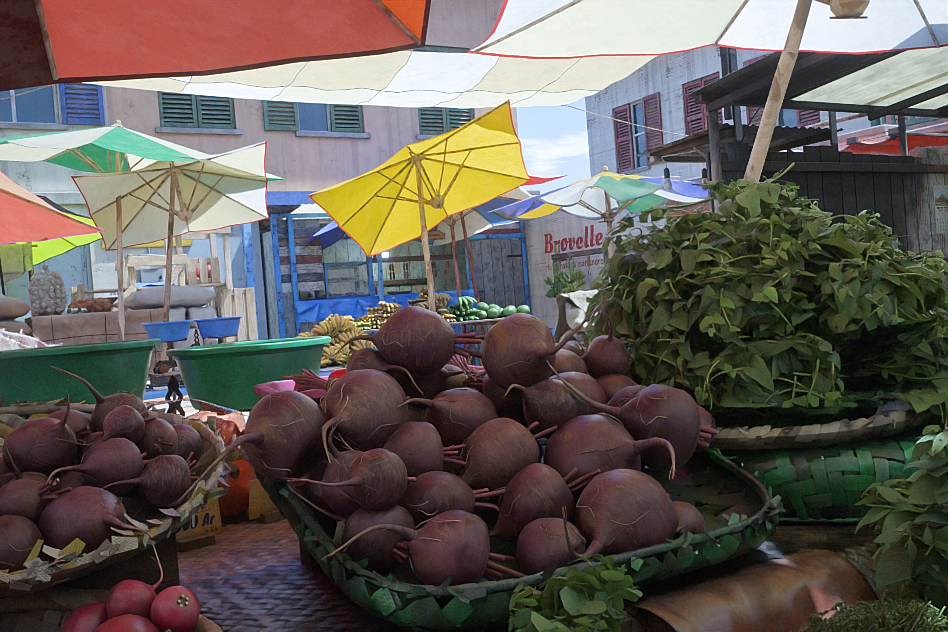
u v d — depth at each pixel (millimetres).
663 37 3833
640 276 1322
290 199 11481
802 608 883
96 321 7469
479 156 7427
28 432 850
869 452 1140
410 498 882
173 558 940
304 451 910
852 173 6174
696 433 996
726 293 1185
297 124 11506
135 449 862
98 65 2251
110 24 2189
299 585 1006
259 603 957
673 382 1202
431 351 1040
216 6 2249
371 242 7884
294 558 1130
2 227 6075
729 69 5726
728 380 1183
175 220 8020
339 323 6707
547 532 841
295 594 980
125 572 916
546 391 1022
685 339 1242
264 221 11384
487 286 12385
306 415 909
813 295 1248
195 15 2240
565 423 1003
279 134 11432
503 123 6798
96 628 698
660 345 1237
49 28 2166
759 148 3099
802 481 1140
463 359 1273
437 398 1022
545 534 840
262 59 2376
